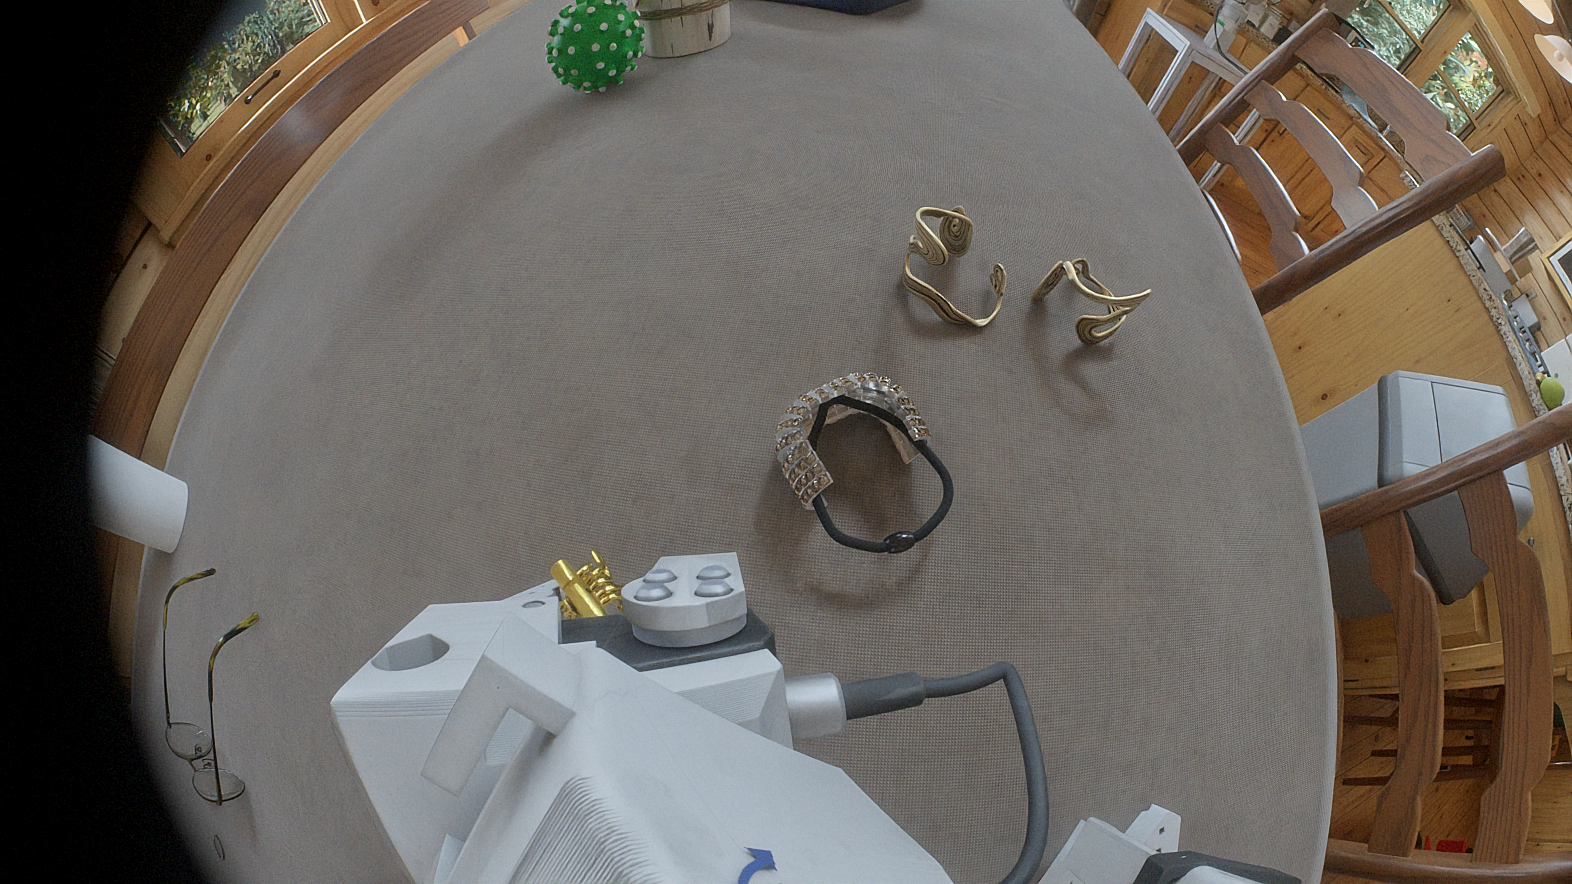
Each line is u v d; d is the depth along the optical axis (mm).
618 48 246
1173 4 1062
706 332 209
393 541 138
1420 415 486
